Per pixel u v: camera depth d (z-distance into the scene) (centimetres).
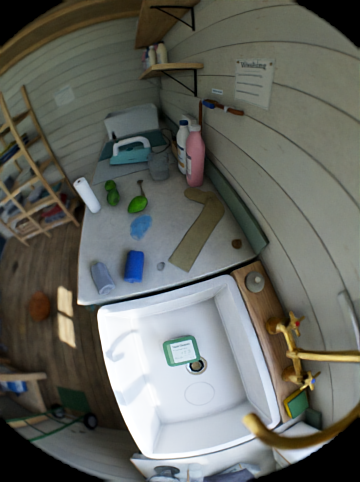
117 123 99.5
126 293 40.2
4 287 119.9
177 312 58.5
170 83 73.8
